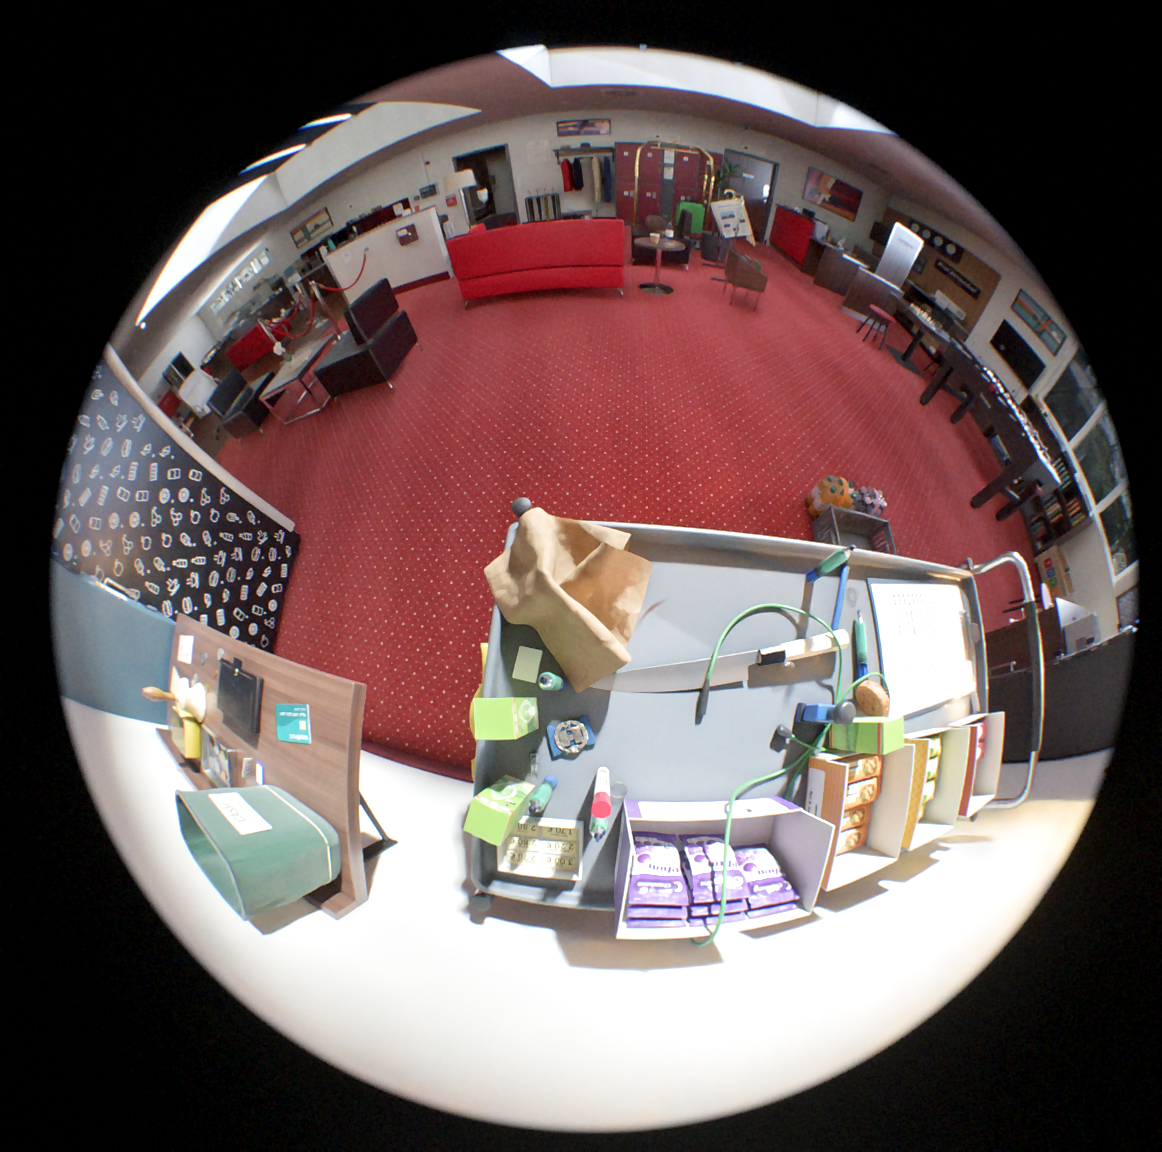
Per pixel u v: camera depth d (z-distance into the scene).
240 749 0.286
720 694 0.371
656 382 1.724
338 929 0.160
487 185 3.914
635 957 0.240
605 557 0.370
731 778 0.336
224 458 1.998
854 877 0.206
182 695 0.256
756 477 1.482
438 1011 0.098
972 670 0.335
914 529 1.376
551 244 1.654
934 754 0.279
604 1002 0.155
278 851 0.157
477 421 1.666
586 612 0.340
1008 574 1.239
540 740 0.362
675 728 0.361
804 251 2.509
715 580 0.417
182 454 0.529
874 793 0.278
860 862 0.232
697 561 0.426
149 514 0.408
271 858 0.142
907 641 0.367
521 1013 0.125
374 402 1.840
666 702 0.371
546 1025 0.112
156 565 0.480
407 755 1.103
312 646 1.278
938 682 0.339
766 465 1.508
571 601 0.337
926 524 1.387
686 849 0.281
